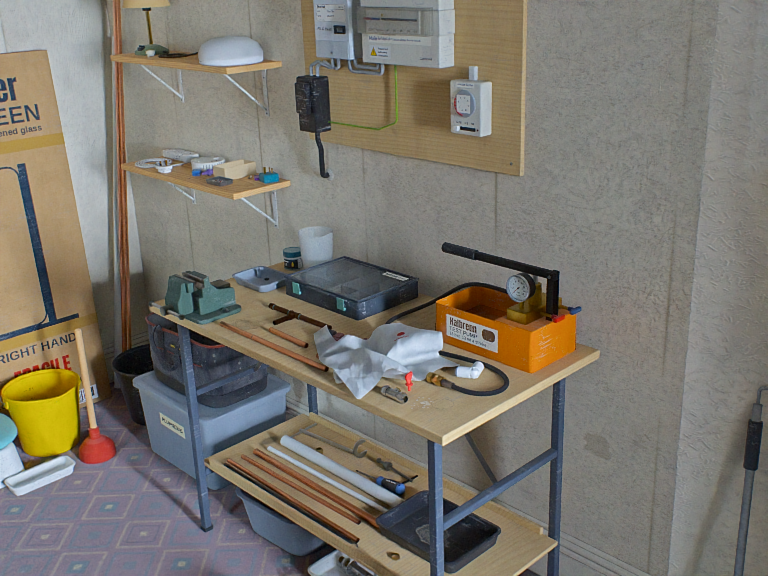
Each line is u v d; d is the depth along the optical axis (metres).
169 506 3.205
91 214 3.918
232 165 3.288
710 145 2.041
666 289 2.216
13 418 3.512
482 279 2.647
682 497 2.357
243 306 2.751
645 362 2.317
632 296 2.292
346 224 3.025
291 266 3.042
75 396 3.563
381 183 2.848
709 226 2.101
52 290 3.746
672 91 2.068
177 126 3.615
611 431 2.456
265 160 3.255
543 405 2.608
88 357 3.910
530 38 2.304
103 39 3.780
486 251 2.606
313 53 2.889
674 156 2.107
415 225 2.788
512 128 2.400
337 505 2.748
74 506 3.227
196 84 3.439
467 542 2.549
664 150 2.121
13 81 3.496
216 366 3.165
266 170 3.266
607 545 2.577
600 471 2.522
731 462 2.274
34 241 3.658
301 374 2.302
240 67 2.928
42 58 3.559
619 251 2.283
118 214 3.898
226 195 3.052
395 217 2.843
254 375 3.282
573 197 2.339
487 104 2.412
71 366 3.862
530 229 2.469
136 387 3.452
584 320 2.420
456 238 2.678
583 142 2.273
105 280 4.036
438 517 2.149
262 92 3.160
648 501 2.430
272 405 3.364
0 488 3.349
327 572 2.826
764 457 2.237
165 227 3.903
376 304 2.644
